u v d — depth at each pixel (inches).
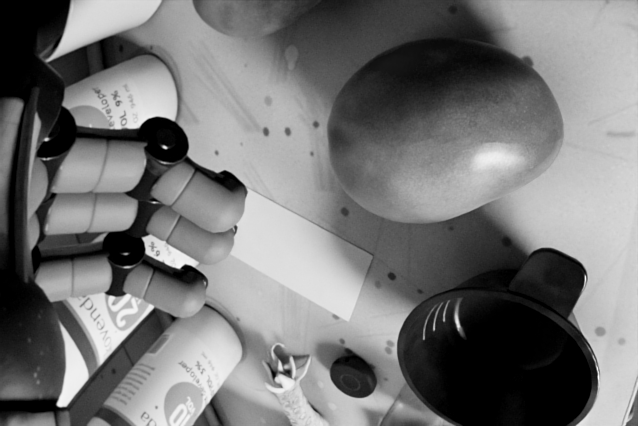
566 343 14.13
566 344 14.15
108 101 9.18
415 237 13.48
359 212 13.34
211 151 12.92
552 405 13.90
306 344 17.48
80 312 10.20
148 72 10.38
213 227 3.96
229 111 11.91
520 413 14.34
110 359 15.67
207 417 22.62
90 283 3.76
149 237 12.67
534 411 14.18
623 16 8.57
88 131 2.64
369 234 13.75
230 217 3.98
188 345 16.03
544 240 12.65
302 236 14.29
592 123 10.37
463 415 14.28
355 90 8.23
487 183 9.04
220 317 17.51
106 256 3.86
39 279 3.19
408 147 8.20
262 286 16.13
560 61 9.59
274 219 14.10
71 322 9.90
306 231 14.13
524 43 9.49
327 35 10.08
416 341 13.17
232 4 7.06
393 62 8.04
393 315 15.53
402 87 7.87
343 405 19.30
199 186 3.65
